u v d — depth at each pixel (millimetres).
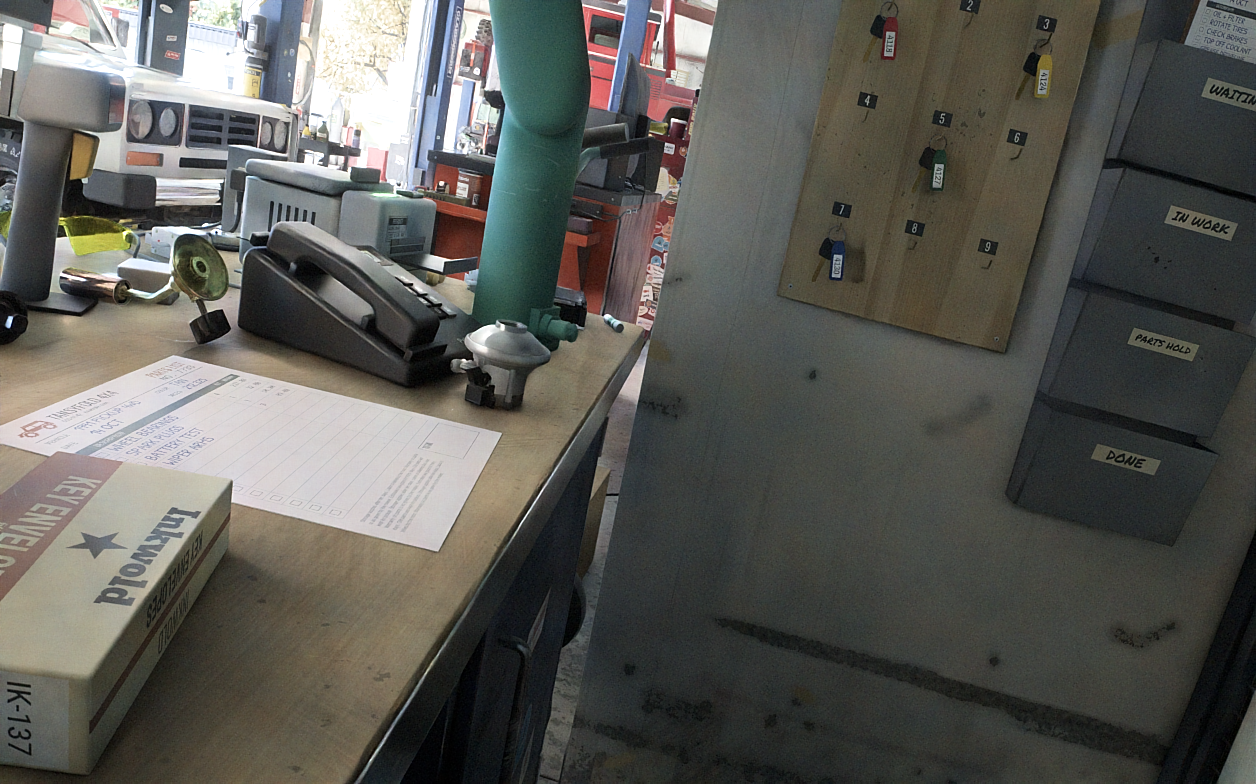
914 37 1309
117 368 612
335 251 745
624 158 3122
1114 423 1392
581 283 3029
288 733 303
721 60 1375
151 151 4040
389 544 457
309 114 15152
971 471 1451
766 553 1535
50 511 335
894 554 1501
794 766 1614
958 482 1458
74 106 659
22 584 286
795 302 1437
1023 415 1419
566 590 1257
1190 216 1243
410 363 724
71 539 320
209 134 4443
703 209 1428
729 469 1514
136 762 273
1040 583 1472
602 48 11094
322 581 406
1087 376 1332
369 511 487
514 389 733
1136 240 1273
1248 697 1420
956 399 1430
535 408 756
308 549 432
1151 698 1484
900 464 1467
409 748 357
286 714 313
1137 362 1307
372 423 625
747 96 1381
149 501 363
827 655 1558
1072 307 1328
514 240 932
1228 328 1333
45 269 706
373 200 973
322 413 621
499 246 939
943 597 1503
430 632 387
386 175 14806
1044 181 1323
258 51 7363
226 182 1229
